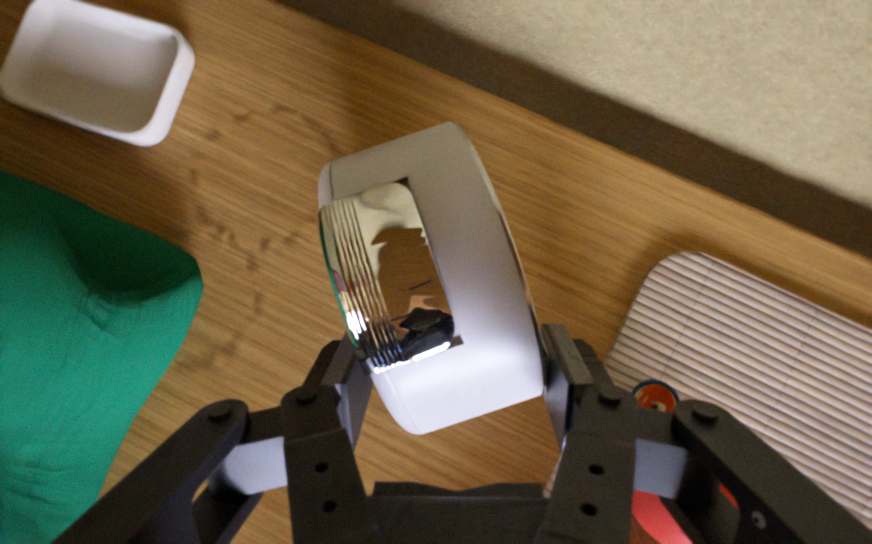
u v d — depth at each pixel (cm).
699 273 20.8
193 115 23.1
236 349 21.8
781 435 19.9
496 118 22.4
